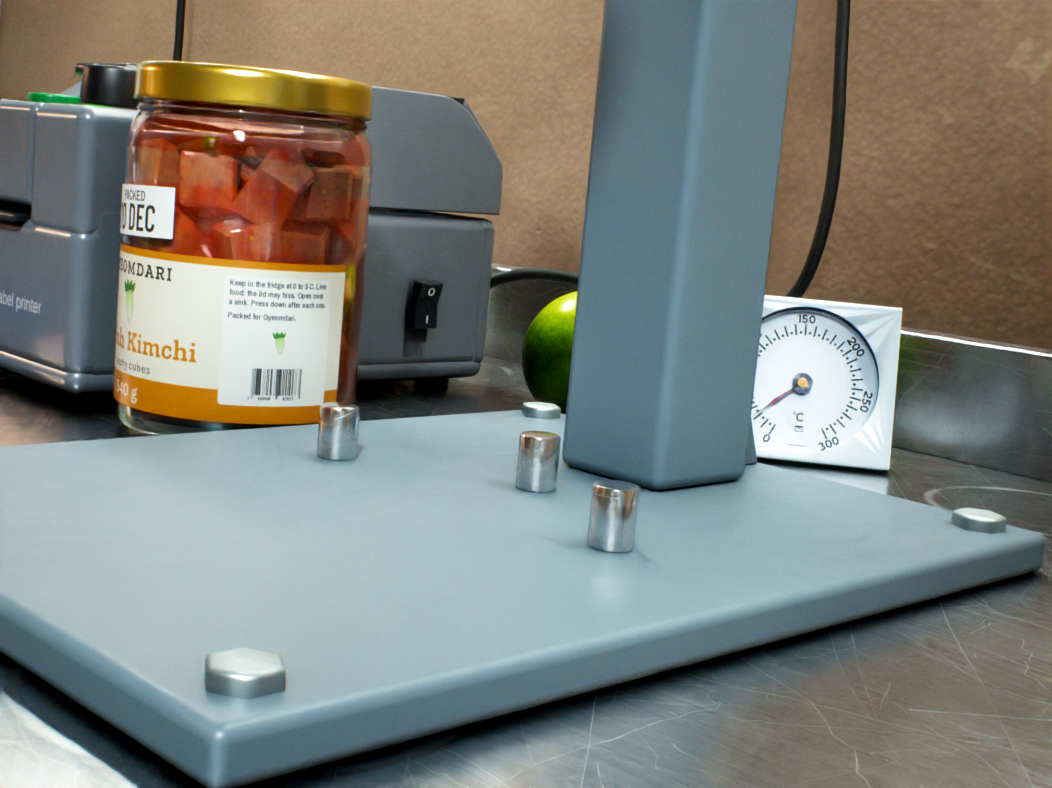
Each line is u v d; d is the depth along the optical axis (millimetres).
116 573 304
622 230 434
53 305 547
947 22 637
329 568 322
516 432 509
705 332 431
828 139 683
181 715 236
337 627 282
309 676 255
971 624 366
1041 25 607
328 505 380
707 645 315
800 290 650
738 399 448
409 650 273
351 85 498
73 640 263
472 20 853
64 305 541
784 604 333
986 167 627
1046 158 607
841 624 356
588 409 447
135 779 235
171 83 482
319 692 248
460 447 473
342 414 434
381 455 449
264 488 392
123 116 538
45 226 551
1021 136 615
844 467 561
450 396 652
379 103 617
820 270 689
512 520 381
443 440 483
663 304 424
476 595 312
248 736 232
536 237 822
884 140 661
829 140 682
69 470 393
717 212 426
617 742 269
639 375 431
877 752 275
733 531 391
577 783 249
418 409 610
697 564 353
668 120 420
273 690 245
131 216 497
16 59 1268
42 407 542
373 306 633
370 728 250
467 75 858
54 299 546
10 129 571
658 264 424
